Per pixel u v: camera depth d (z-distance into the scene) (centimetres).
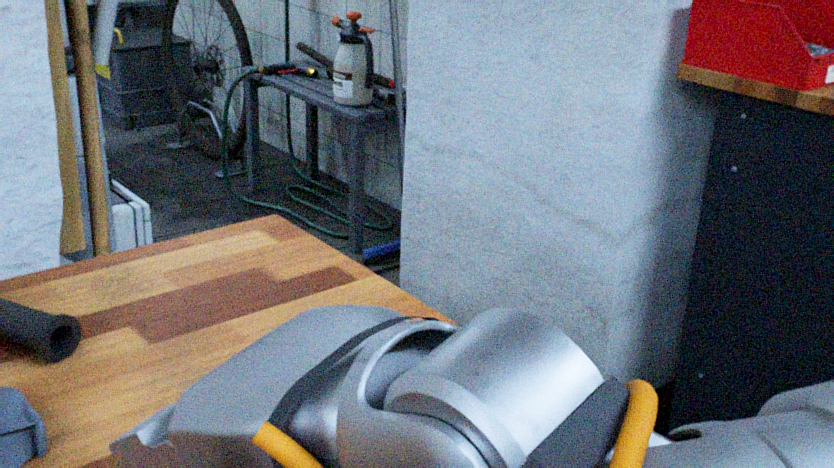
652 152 207.2
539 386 25.1
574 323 226.1
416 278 272.2
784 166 181.6
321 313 35.7
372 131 294.4
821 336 183.1
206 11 421.2
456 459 24.5
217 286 93.8
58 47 123.4
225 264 98.4
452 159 248.8
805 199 179.7
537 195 226.8
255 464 30.1
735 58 183.1
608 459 25.1
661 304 229.9
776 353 191.3
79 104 130.3
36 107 119.1
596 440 24.5
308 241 104.6
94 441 70.4
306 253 101.7
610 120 204.8
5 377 77.9
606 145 207.0
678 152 213.3
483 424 24.2
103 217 136.4
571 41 209.0
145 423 36.6
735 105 186.8
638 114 198.7
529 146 225.1
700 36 188.0
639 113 198.7
